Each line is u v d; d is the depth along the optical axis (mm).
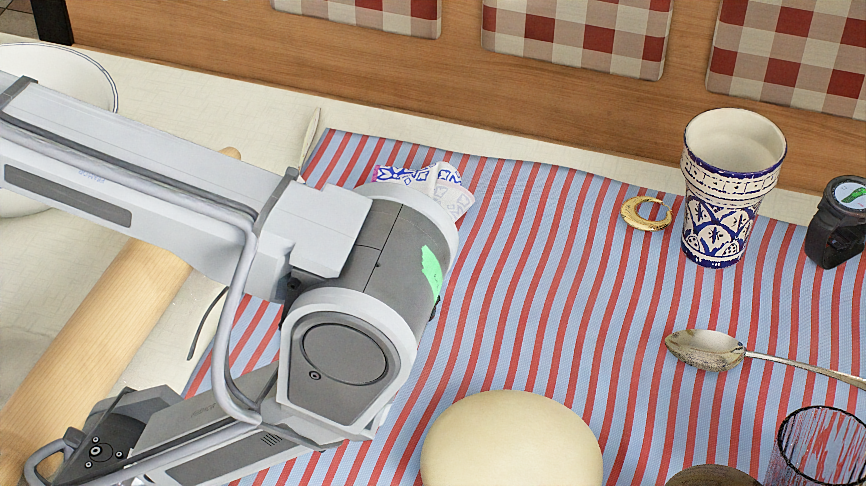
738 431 1044
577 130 1753
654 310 1128
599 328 1114
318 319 613
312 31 1766
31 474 803
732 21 1551
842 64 1549
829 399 1066
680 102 1676
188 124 1283
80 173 624
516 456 972
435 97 1783
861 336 1110
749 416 1054
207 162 640
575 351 1097
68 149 627
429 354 1094
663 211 1207
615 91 1693
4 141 625
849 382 1064
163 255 1097
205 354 1091
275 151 1259
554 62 1663
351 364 629
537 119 1759
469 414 1004
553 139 1773
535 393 1068
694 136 1121
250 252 614
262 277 634
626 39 1608
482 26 1659
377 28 1704
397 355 617
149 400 831
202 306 1128
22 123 617
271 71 1833
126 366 1061
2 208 1176
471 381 1075
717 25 1565
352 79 1802
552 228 1192
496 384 1074
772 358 1074
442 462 980
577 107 1727
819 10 1510
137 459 741
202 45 1837
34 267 1156
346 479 1011
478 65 1726
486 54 1711
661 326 1116
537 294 1139
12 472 973
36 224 1191
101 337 1036
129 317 1057
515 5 1620
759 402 1064
